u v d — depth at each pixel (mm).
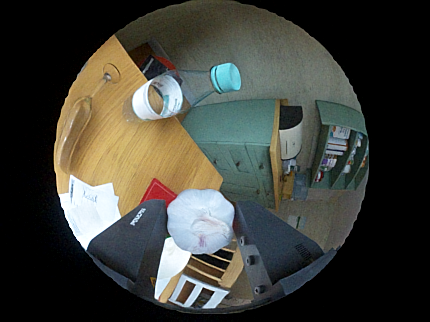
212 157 1177
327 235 1631
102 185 192
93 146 174
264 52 690
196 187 433
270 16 343
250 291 2358
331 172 1272
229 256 1312
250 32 579
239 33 618
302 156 1421
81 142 149
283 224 66
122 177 232
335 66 372
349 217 896
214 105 1277
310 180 1417
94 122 169
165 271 253
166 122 317
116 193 219
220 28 618
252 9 335
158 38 773
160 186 309
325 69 502
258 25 493
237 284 2737
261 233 61
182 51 888
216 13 479
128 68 201
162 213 82
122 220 62
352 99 459
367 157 506
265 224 68
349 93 450
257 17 417
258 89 998
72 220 103
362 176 679
